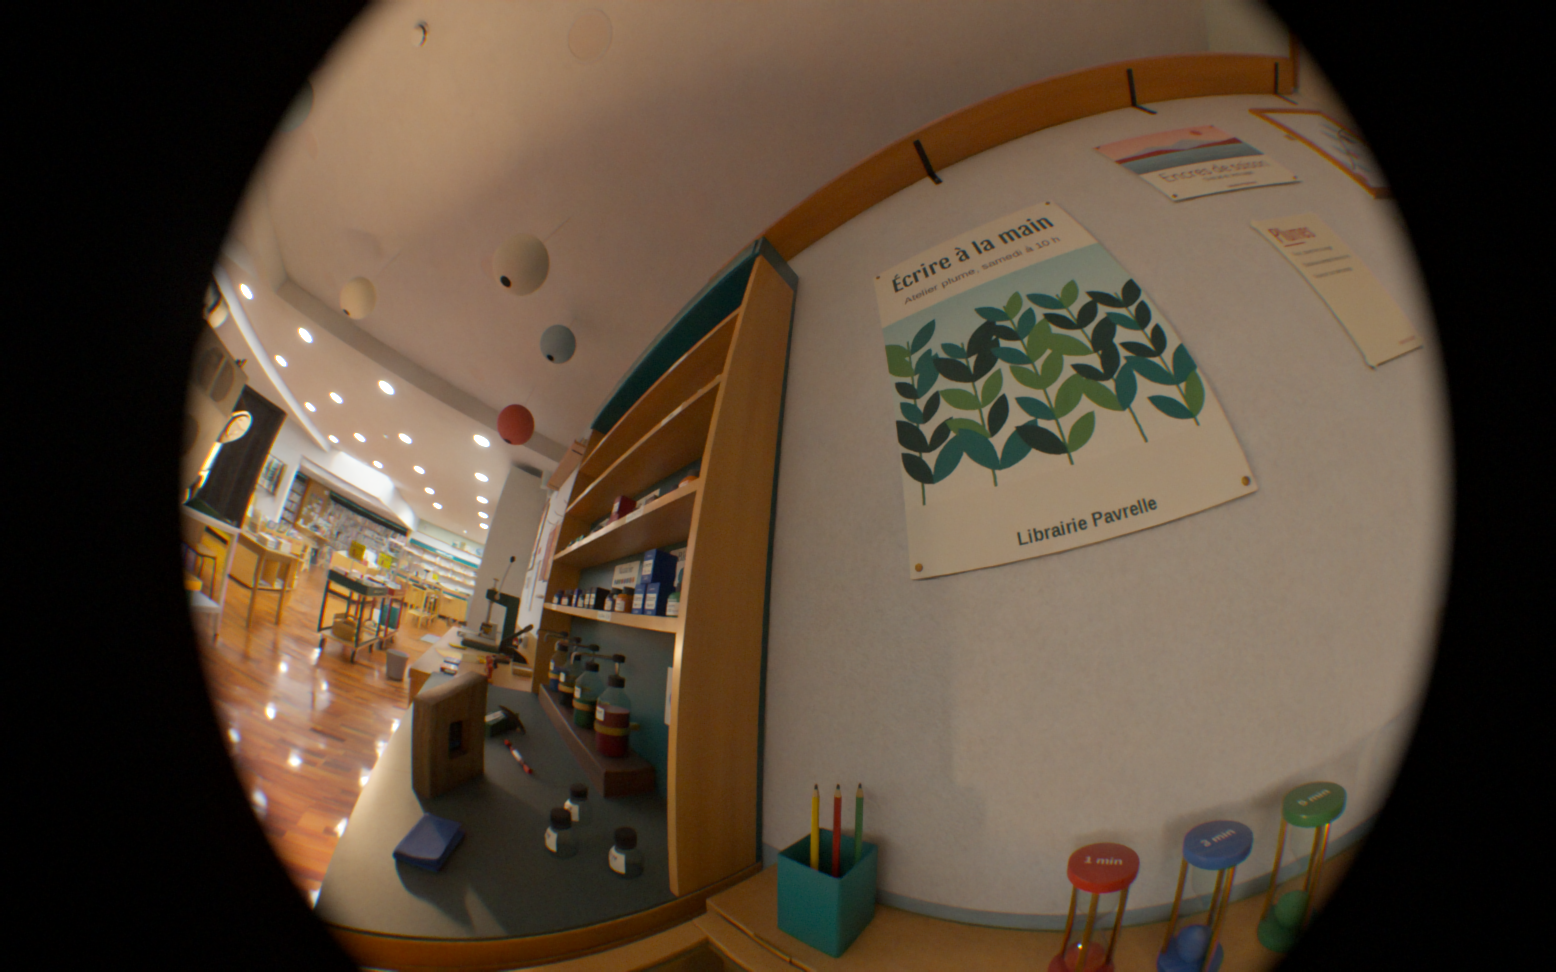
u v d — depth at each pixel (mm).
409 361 1429
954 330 445
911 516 389
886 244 656
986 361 394
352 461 2677
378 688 970
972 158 600
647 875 225
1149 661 182
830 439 530
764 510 520
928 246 563
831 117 823
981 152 588
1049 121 449
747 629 430
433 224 720
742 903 207
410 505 5231
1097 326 302
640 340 1810
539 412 2350
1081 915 102
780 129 866
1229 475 165
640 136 806
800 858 235
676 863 225
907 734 297
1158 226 257
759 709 405
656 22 416
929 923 169
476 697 309
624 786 416
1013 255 418
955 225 538
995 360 386
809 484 523
